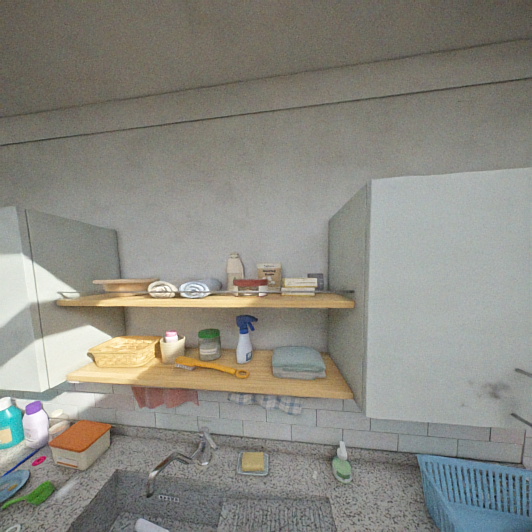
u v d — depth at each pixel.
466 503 0.577
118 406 0.841
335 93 0.620
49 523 0.547
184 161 0.716
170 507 0.678
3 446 0.779
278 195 0.683
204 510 0.661
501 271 0.354
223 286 0.741
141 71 0.568
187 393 0.710
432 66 0.559
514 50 0.524
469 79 0.574
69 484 0.647
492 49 0.521
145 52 0.519
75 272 0.613
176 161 0.720
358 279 0.430
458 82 0.579
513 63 0.547
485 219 0.350
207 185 0.713
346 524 0.534
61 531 0.529
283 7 0.435
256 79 0.596
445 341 0.377
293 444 0.738
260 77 0.591
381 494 0.604
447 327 0.375
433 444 0.681
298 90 0.621
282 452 0.746
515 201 0.341
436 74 0.573
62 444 0.701
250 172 0.689
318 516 0.566
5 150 0.811
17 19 0.448
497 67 0.555
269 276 0.654
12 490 0.629
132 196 0.755
